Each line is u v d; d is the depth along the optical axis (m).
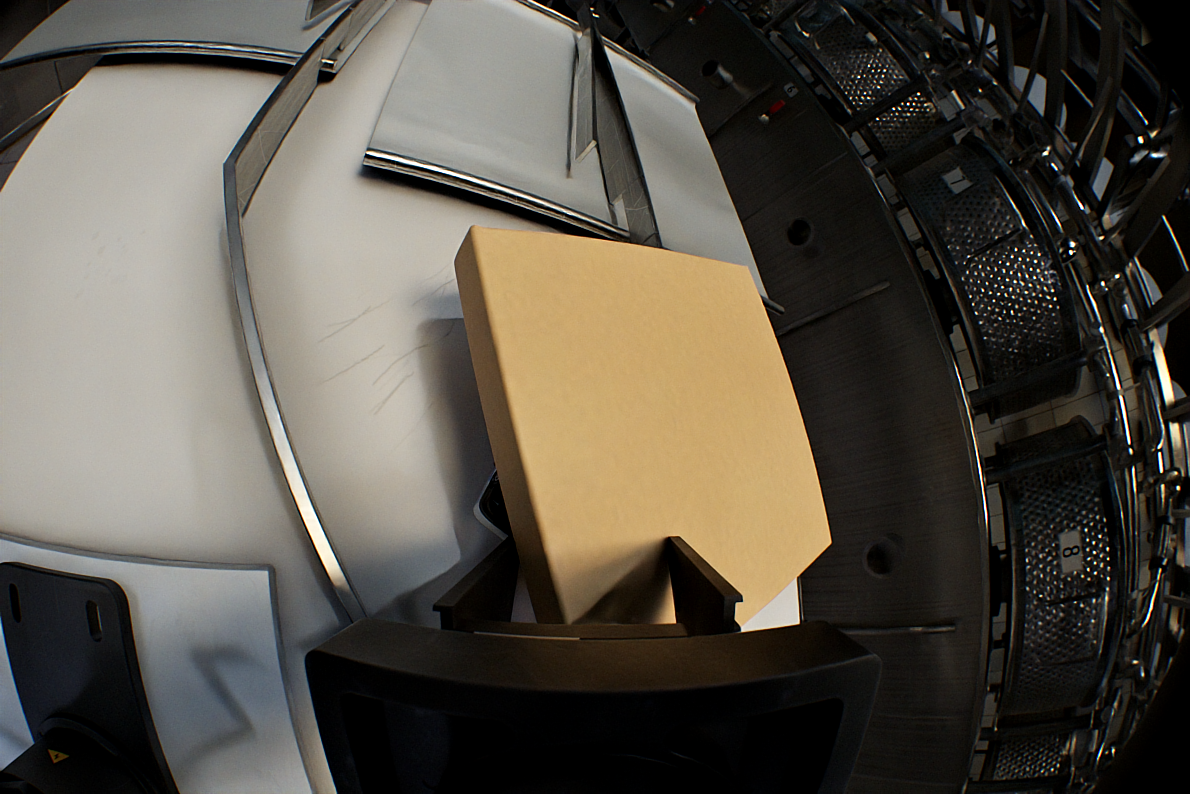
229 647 0.103
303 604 0.134
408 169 0.201
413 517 0.172
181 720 0.078
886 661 0.548
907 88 0.520
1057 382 0.391
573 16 2.427
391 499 0.169
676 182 0.399
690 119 0.505
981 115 0.377
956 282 0.482
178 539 0.112
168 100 0.133
